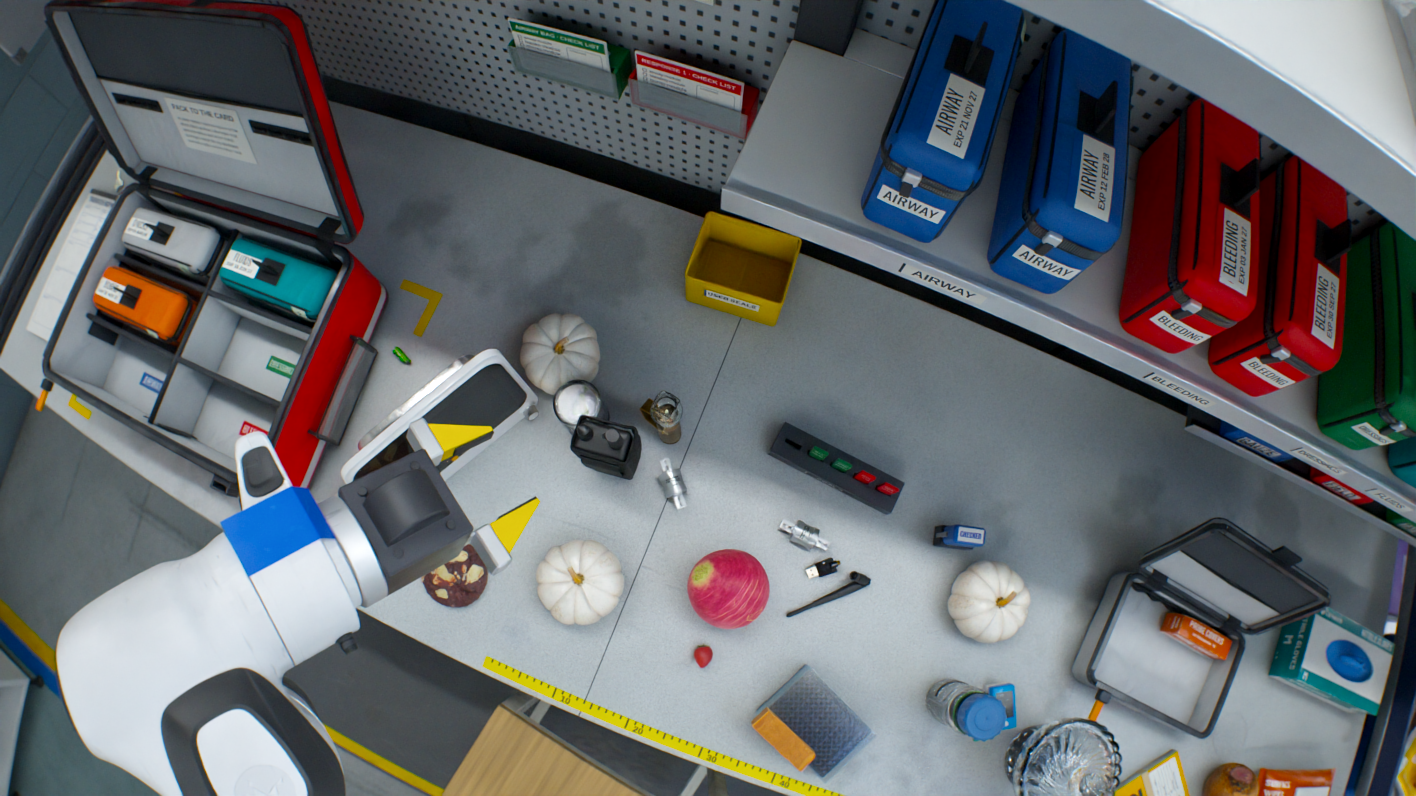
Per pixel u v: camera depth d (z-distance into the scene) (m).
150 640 0.278
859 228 0.557
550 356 0.891
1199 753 0.819
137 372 0.923
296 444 0.820
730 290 0.890
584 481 0.912
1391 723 0.776
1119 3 0.234
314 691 1.646
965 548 0.869
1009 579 0.828
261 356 0.933
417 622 0.861
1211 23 0.235
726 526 0.901
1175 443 0.936
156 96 0.726
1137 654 0.846
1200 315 0.449
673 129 0.898
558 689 0.845
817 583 0.885
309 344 0.793
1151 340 0.514
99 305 0.828
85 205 1.004
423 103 1.189
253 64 0.634
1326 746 0.810
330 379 0.857
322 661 1.667
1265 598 0.740
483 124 1.194
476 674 1.676
